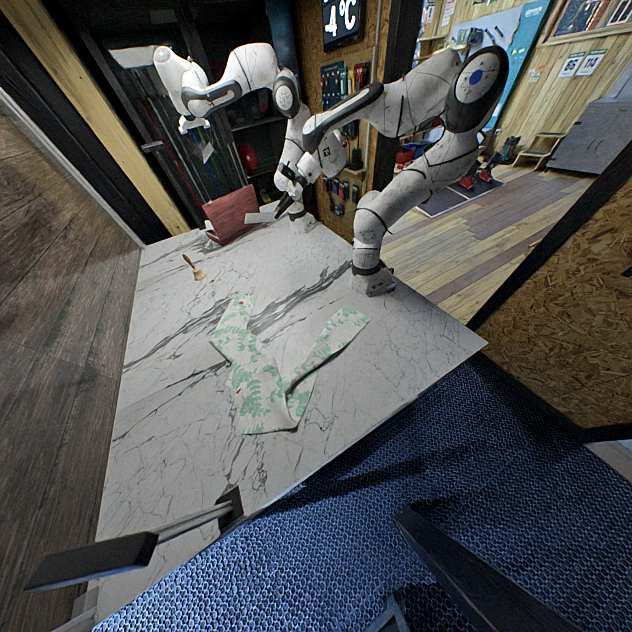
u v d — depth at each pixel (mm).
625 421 914
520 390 1289
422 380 618
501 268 2047
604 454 1066
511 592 374
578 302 874
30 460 442
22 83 1029
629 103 2457
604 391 932
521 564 876
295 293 952
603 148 2745
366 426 558
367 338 740
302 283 993
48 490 445
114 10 1082
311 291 947
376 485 1108
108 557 213
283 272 1073
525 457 1104
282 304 915
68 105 1157
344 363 688
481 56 364
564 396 1088
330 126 553
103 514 508
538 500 996
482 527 962
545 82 3192
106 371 723
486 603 385
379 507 1051
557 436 1143
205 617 904
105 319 835
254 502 485
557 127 3283
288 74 758
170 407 667
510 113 3662
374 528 1005
